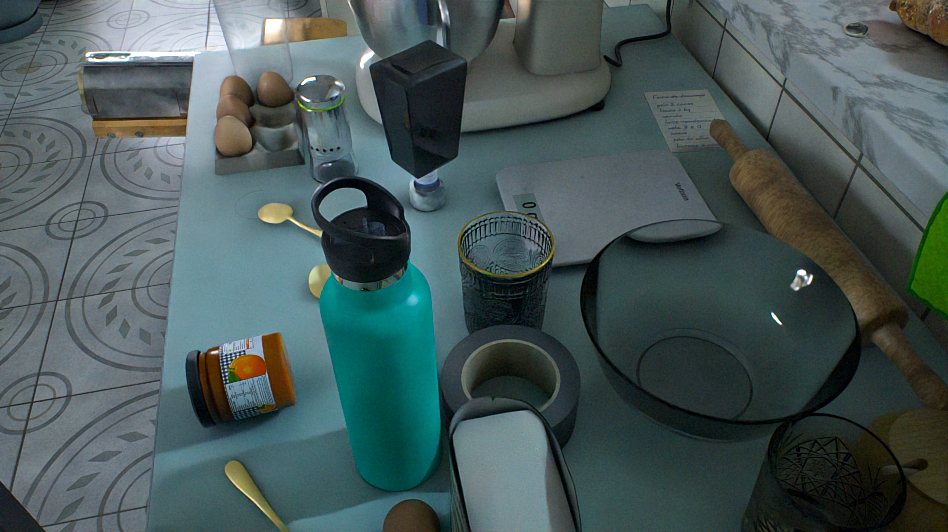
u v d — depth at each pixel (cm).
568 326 71.5
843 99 59.3
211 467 60.8
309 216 83.4
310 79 81.3
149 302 177.9
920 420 54.1
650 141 93.4
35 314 175.3
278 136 92.3
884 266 79.0
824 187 87.0
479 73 98.5
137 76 178.2
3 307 177.0
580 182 84.6
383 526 53.5
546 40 95.1
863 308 66.5
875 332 66.5
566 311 72.9
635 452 61.6
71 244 193.0
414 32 86.2
